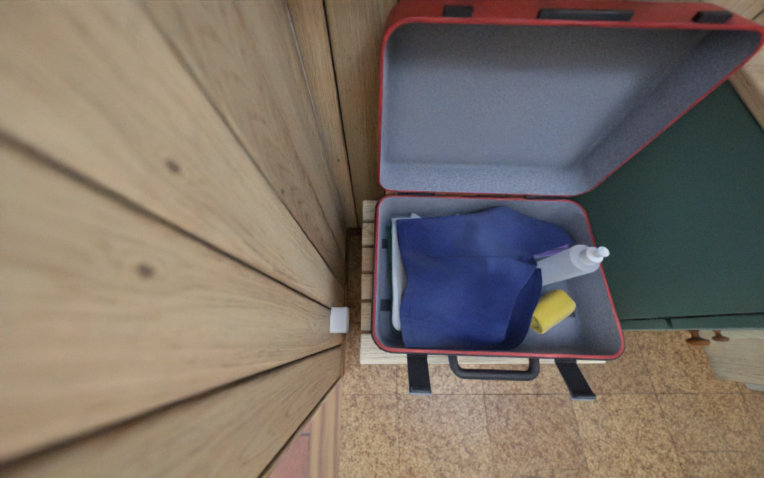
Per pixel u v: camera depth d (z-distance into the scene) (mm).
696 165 410
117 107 115
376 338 448
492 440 848
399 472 821
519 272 507
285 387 332
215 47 187
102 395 109
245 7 231
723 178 378
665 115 389
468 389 901
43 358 89
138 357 125
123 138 118
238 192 218
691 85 357
